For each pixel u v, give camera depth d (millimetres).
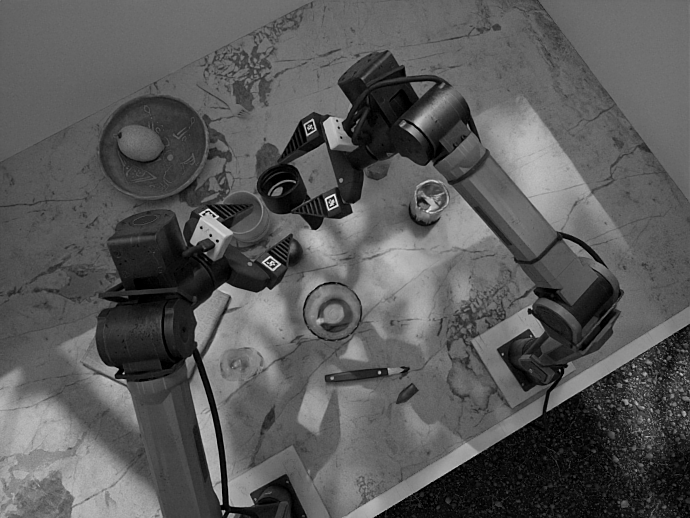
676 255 968
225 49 1083
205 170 1028
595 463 1718
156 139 978
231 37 1071
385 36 1080
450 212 997
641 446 1715
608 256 971
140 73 1026
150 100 998
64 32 846
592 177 1004
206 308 958
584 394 1765
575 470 1705
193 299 456
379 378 936
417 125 475
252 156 1032
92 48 907
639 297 954
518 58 1061
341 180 605
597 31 978
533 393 915
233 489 895
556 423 1748
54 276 992
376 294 968
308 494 890
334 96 1054
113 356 404
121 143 946
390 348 947
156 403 425
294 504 883
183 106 995
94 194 1024
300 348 951
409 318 957
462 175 496
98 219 1013
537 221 513
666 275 961
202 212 581
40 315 977
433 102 480
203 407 934
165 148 1024
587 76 1049
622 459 1718
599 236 979
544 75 1052
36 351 963
